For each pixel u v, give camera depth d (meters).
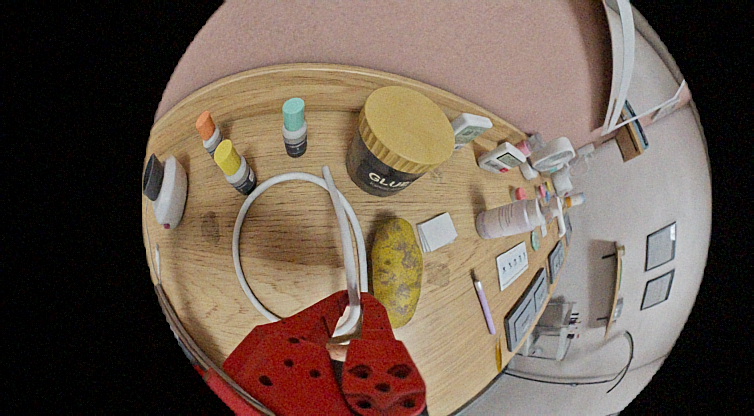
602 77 0.115
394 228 0.135
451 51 0.127
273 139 0.109
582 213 0.826
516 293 0.258
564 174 0.601
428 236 0.179
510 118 0.289
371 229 0.151
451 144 0.128
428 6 0.067
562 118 0.296
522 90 0.201
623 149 0.389
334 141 0.150
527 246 0.322
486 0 0.057
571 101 0.219
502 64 0.147
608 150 0.594
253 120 0.093
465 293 0.191
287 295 0.089
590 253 0.762
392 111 0.103
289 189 0.114
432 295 0.166
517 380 0.943
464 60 0.141
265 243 0.090
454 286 0.185
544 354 0.908
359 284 0.129
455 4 0.066
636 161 0.402
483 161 0.268
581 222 0.834
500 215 0.201
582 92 0.181
